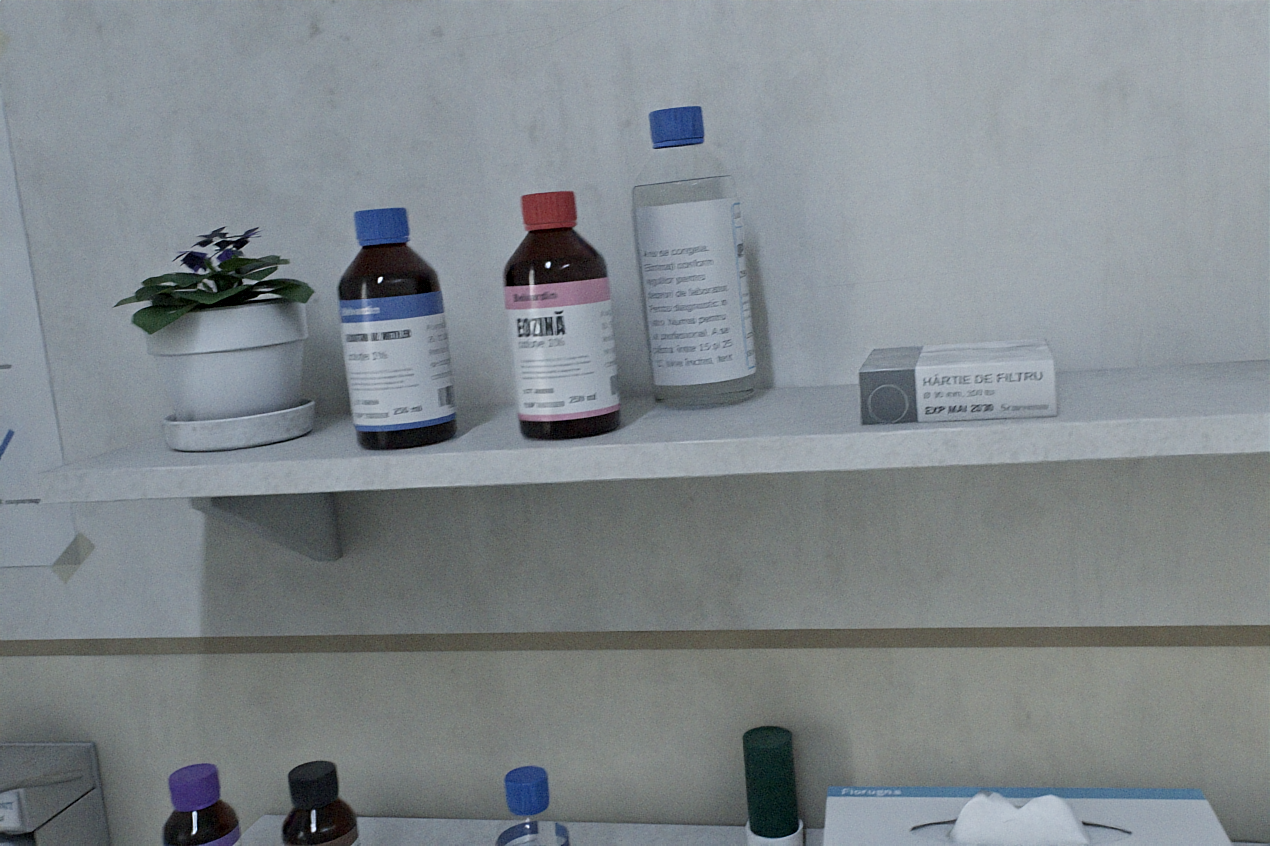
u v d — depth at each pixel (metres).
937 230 0.800
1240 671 0.805
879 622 0.854
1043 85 0.771
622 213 0.845
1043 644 0.830
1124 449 0.614
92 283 0.948
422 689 0.943
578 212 0.852
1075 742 0.838
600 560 0.893
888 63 0.790
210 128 0.904
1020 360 0.639
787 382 0.840
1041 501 0.815
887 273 0.812
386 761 0.961
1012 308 0.798
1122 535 0.807
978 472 0.821
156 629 0.989
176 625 0.984
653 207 0.748
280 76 0.884
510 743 0.934
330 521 0.920
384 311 0.709
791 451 0.652
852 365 0.828
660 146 0.758
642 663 0.898
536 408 0.703
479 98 0.854
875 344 0.822
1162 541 0.802
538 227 0.699
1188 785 0.826
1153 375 0.744
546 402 0.699
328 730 0.968
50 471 0.764
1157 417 0.610
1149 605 0.811
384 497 0.923
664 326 0.762
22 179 0.946
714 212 0.746
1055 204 0.782
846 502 0.845
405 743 0.955
